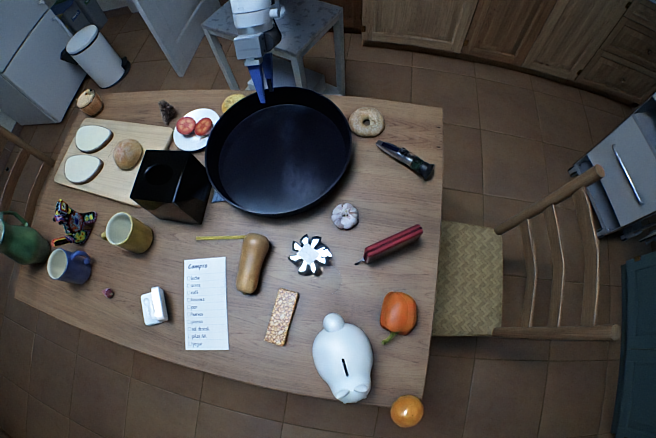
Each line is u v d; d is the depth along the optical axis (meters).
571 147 1.591
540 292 1.366
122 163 0.760
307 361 0.647
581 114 1.660
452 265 0.995
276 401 1.300
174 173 0.643
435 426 1.223
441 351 1.325
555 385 1.221
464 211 1.513
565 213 1.474
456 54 1.786
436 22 1.533
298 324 0.672
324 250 0.687
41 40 1.468
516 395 1.230
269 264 0.715
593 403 1.163
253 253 0.671
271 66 0.650
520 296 1.369
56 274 0.665
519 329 0.786
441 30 1.578
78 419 1.277
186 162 0.651
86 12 1.998
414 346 0.643
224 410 1.294
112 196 0.772
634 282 1.180
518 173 1.558
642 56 1.227
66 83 1.807
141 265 0.731
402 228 0.722
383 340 0.614
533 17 1.318
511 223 0.919
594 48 1.334
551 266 1.398
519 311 1.348
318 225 0.736
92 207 0.792
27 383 1.336
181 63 1.837
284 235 0.733
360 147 0.791
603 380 1.192
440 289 0.975
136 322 0.688
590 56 1.397
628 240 1.398
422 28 1.596
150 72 1.951
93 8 2.040
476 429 1.200
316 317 0.674
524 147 1.603
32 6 1.291
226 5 1.103
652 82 1.349
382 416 1.255
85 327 0.688
